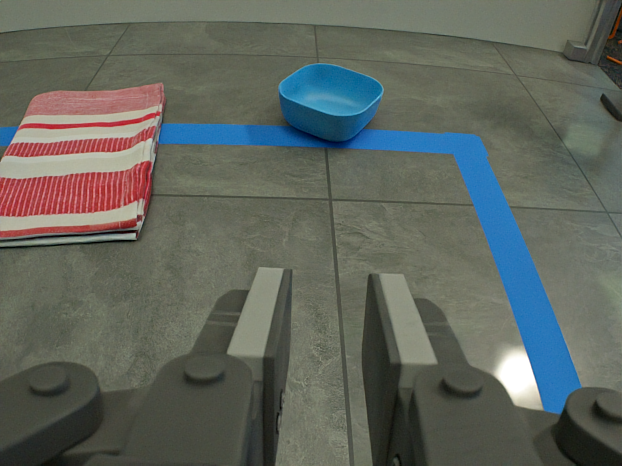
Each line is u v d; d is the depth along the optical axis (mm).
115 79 578
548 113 598
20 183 417
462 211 447
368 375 89
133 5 689
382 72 630
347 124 472
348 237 413
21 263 366
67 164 441
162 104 529
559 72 698
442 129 543
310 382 318
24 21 684
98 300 349
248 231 409
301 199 442
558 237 433
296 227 417
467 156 509
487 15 719
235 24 715
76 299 347
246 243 400
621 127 599
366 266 392
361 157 493
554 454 52
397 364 65
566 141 554
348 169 477
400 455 60
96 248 384
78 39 665
